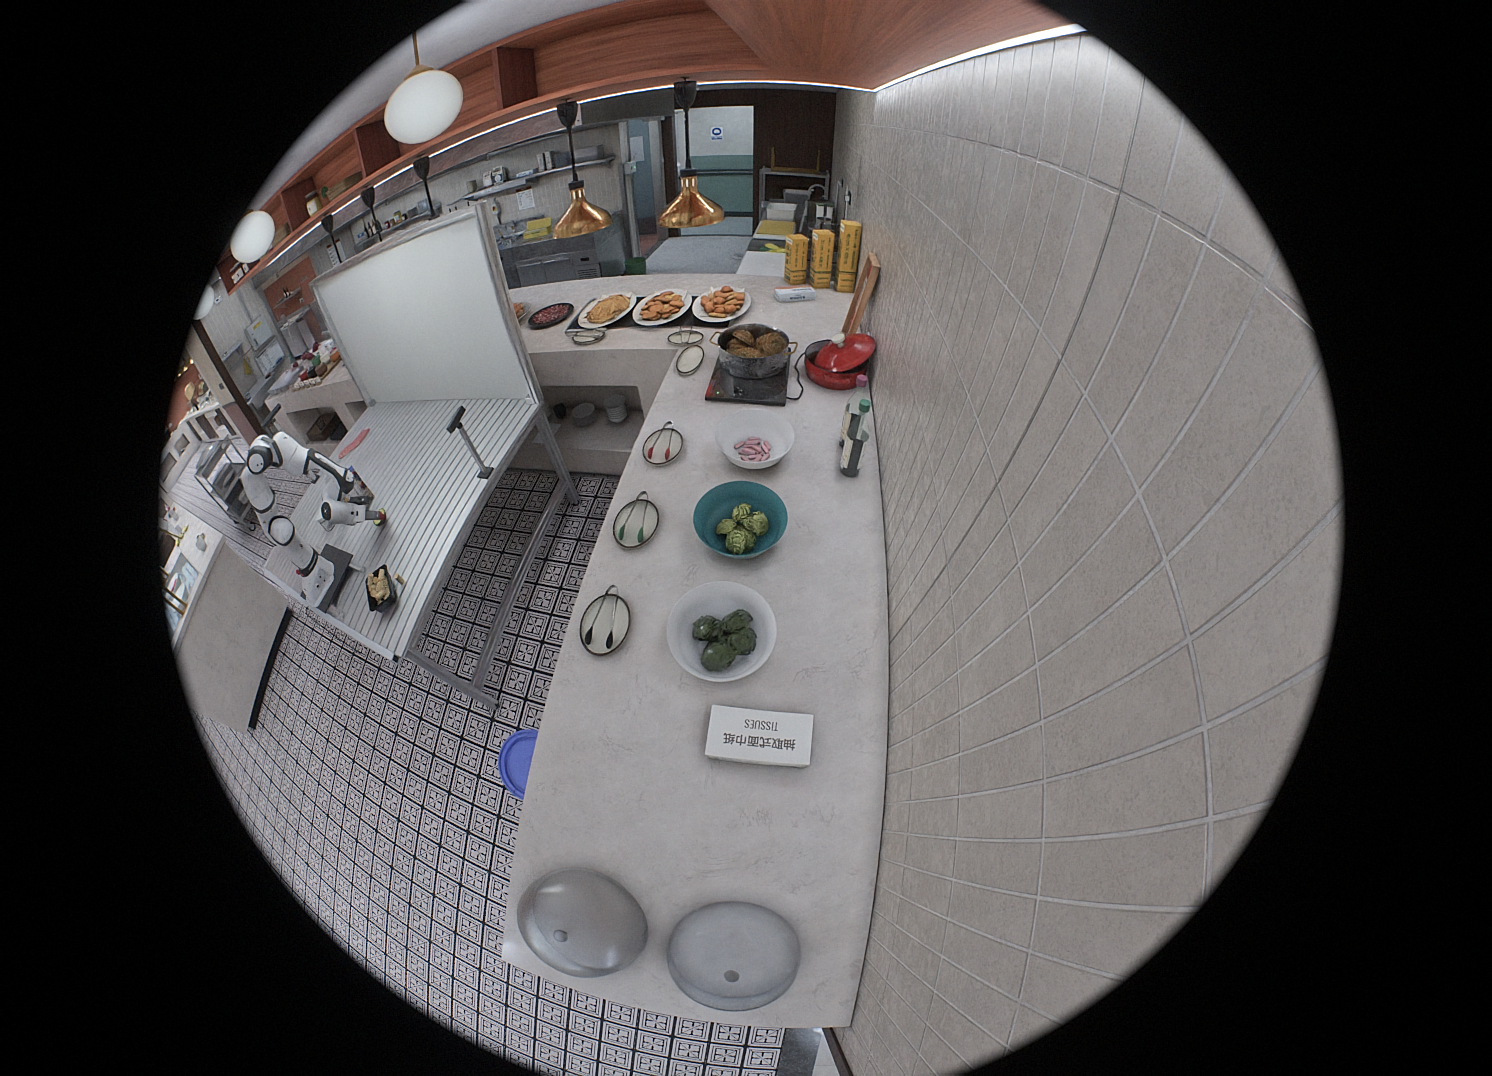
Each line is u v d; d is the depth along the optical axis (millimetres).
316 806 1093
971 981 233
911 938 421
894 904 539
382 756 1415
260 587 1482
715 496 1190
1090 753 254
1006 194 427
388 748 1451
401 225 3612
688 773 828
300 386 2069
